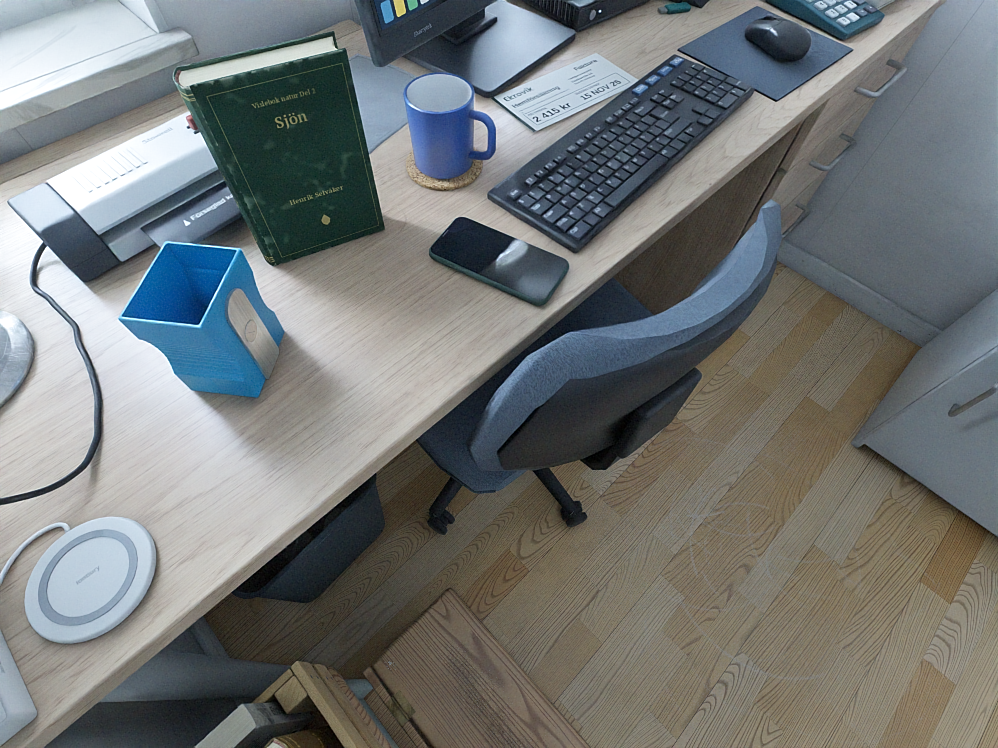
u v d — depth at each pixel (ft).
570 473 4.076
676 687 3.344
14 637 1.301
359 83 2.559
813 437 4.263
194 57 2.538
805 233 4.923
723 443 4.225
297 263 1.952
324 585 3.515
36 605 1.313
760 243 1.677
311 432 1.598
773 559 3.761
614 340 1.478
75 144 2.292
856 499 3.999
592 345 1.479
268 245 1.856
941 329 4.553
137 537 1.403
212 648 3.253
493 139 2.022
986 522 3.691
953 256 4.155
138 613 1.332
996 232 3.861
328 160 1.707
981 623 3.562
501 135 2.365
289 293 1.877
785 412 4.378
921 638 3.509
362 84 2.555
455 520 3.875
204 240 2.006
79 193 1.817
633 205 2.139
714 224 3.761
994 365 3.038
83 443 1.569
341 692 1.963
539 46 2.680
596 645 3.461
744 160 2.314
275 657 3.401
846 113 3.321
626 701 3.301
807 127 2.940
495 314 1.841
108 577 1.350
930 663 3.433
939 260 4.244
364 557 3.730
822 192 4.588
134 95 2.462
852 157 4.254
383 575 3.670
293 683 1.709
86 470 1.526
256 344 1.588
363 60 2.663
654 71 2.572
